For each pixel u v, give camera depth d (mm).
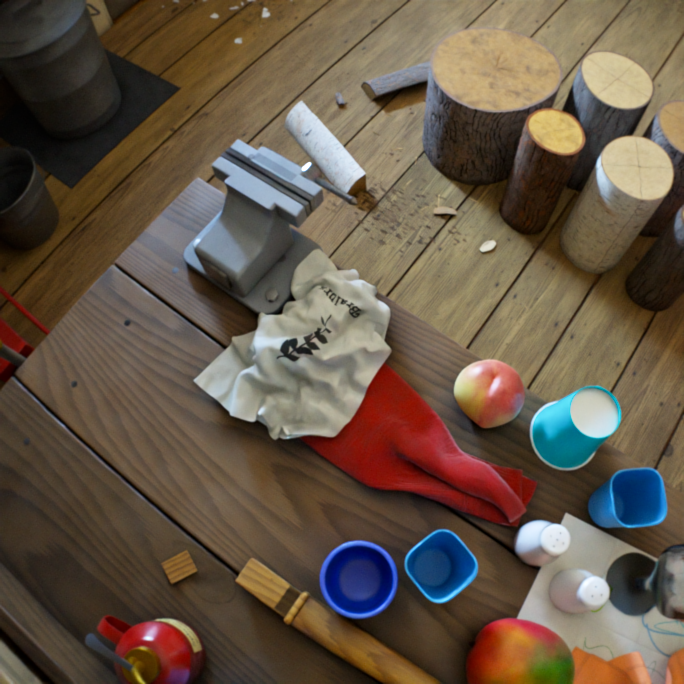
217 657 628
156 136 1987
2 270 1792
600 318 1756
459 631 644
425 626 645
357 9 2237
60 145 1971
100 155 1951
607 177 1458
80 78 1767
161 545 671
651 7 2312
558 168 1533
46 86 1712
